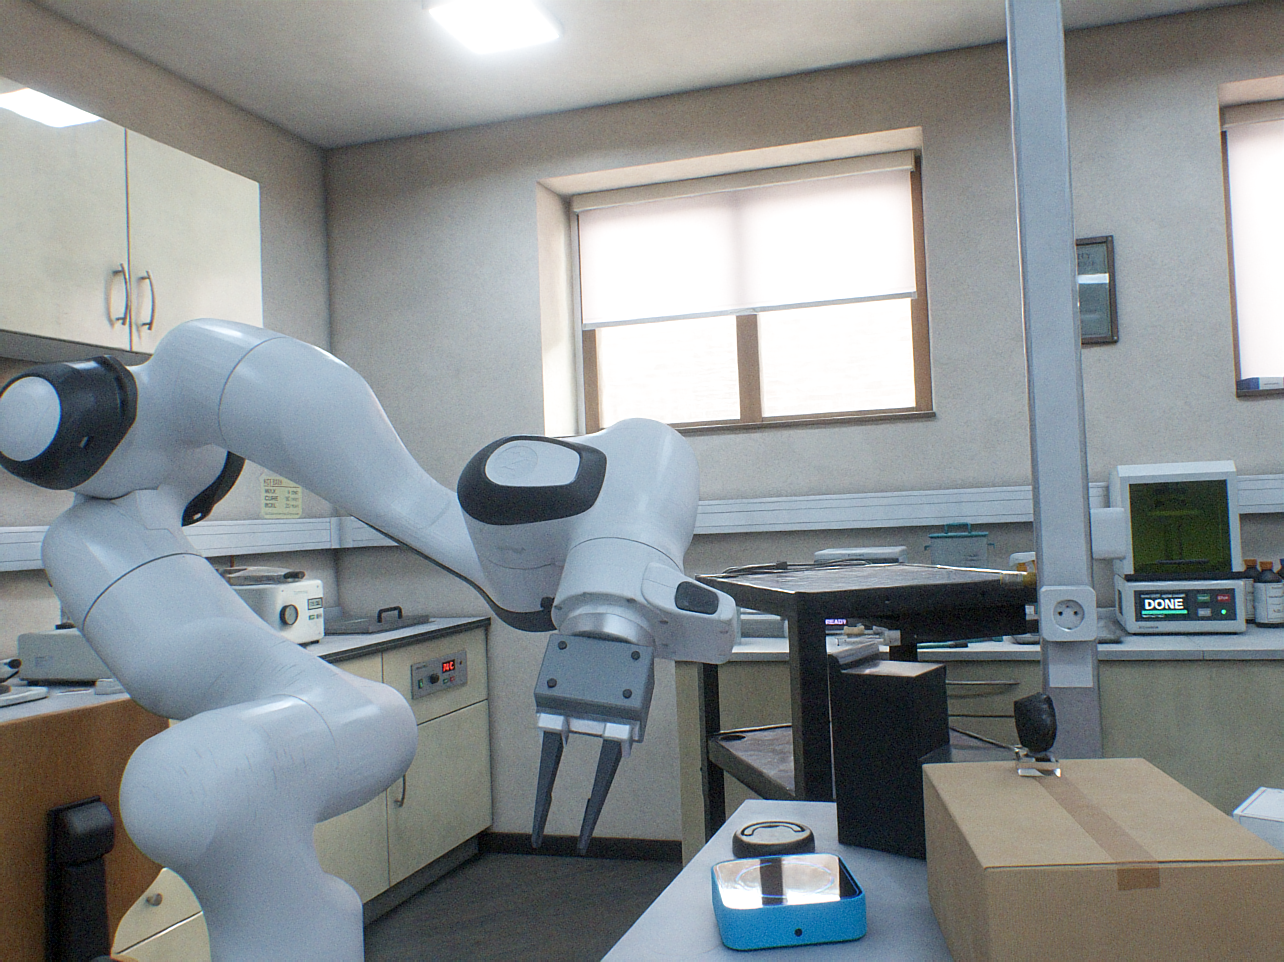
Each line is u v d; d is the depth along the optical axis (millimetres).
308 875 771
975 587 1987
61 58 2918
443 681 3487
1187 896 751
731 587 2236
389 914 3208
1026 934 754
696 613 702
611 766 654
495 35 3073
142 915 2277
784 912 963
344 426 840
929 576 2217
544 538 759
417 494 889
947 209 3379
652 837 3611
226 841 720
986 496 3269
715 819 2489
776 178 3749
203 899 760
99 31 3018
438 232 3890
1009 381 3315
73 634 2465
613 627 691
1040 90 1385
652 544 730
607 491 757
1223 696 2544
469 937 3004
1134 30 3234
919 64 3413
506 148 3820
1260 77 3133
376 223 3964
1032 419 1381
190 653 818
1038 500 1377
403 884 3321
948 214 3378
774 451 3520
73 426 807
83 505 874
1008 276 3322
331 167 4024
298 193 3873
